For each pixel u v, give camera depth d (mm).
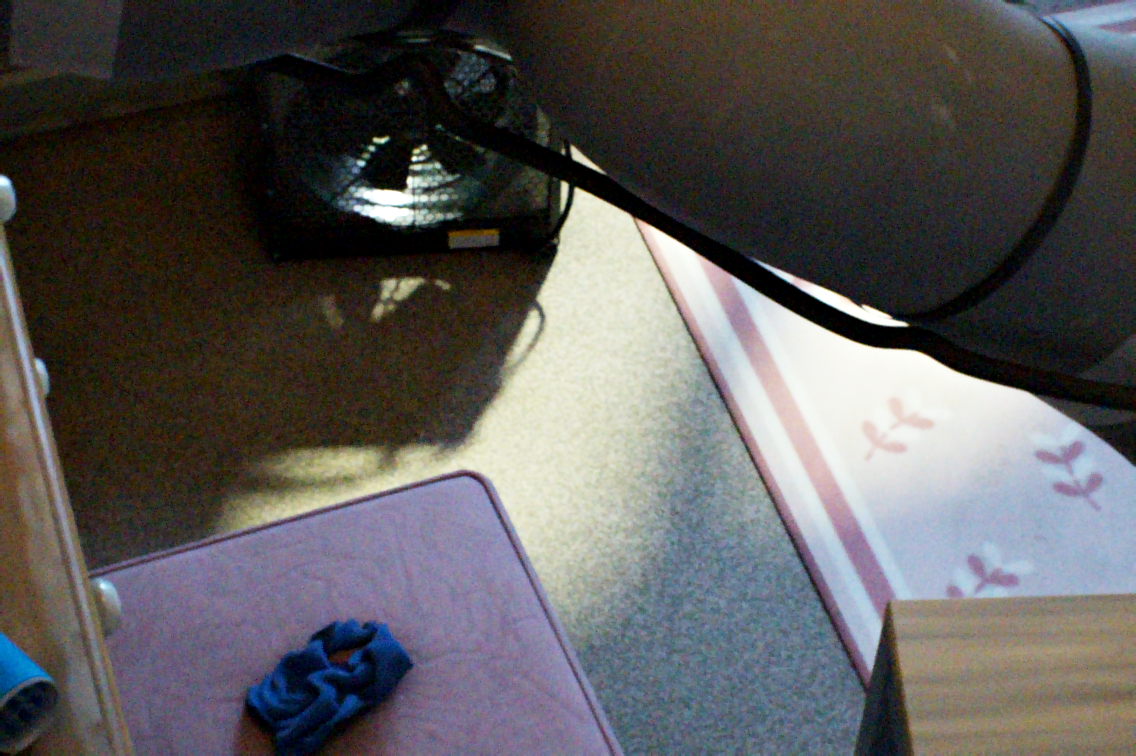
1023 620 1365
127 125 2653
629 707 2167
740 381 2426
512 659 1630
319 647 1611
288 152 2416
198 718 1586
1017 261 779
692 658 2205
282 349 2439
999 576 2273
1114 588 2268
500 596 1664
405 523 1705
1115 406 825
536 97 760
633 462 2358
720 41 704
